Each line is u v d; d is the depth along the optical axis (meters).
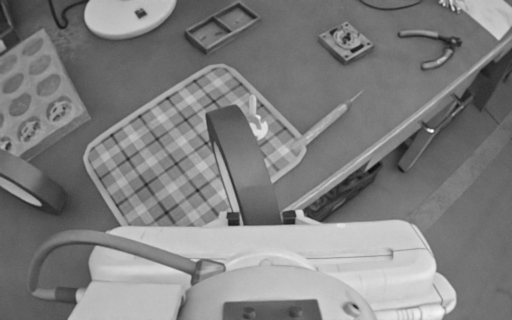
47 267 0.424
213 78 0.540
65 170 0.482
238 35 0.577
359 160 0.488
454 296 0.182
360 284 0.185
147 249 0.160
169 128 0.505
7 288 0.409
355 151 0.493
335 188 1.276
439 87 0.541
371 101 0.527
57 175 0.479
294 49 0.567
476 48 0.583
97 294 0.125
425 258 0.199
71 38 0.589
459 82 0.548
